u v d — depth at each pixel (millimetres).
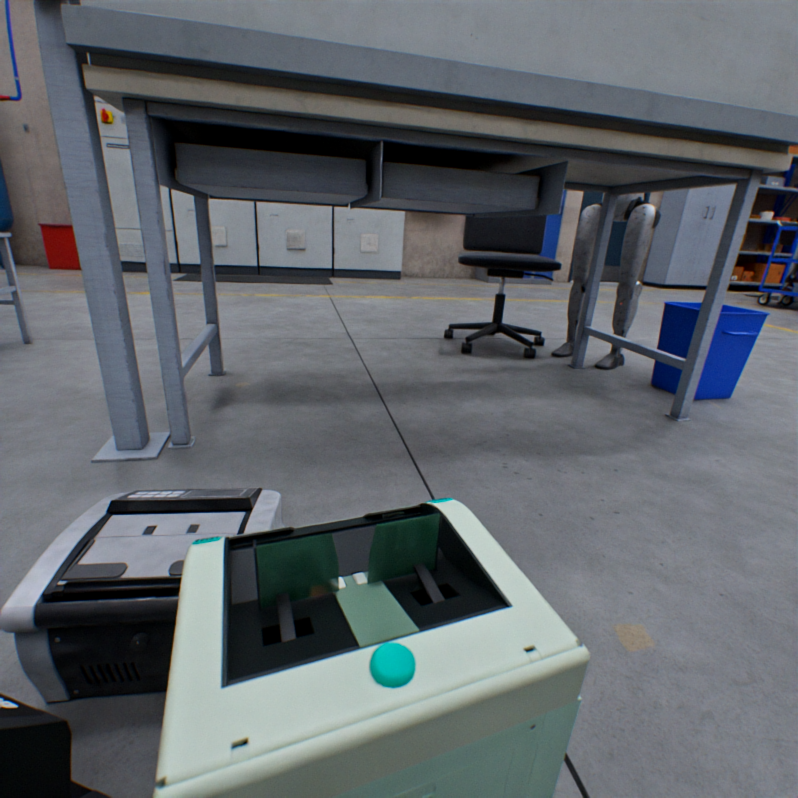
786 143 1143
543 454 1179
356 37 872
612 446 1247
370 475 1032
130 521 580
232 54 806
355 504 920
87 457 1037
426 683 215
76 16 740
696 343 1380
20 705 347
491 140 1020
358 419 1332
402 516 382
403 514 389
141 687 520
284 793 186
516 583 281
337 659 225
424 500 947
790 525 928
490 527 871
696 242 5914
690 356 1403
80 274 4177
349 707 202
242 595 300
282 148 1309
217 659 221
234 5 813
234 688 208
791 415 1565
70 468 988
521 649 236
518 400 1562
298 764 183
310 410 1377
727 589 743
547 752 257
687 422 1449
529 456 1164
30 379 1498
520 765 251
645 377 1921
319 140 1157
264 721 195
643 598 714
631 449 1235
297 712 199
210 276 1521
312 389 1555
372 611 267
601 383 1804
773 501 1015
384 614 262
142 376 1587
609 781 467
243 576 314
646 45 999
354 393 1540
